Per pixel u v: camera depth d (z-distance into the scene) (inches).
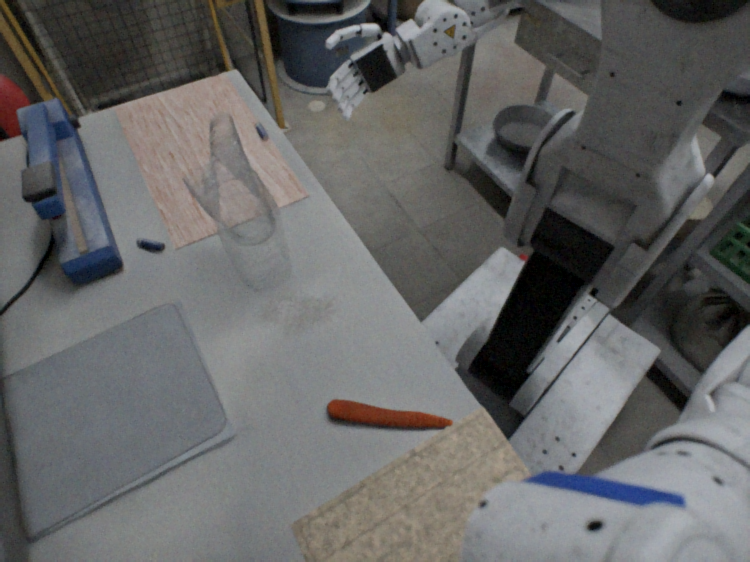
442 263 74.96
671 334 61.23
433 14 33.38
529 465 43.31
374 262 31.87
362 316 29.53
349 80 36.14
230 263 32.00
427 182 85.17
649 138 21.44
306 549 22.29
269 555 22.30
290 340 28.66
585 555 7.57
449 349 49.99
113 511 23.46
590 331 48.05
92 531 22.97
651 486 9.58
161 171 37.02
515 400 41.18
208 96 42.43
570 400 46.70
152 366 27.48
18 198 35.72
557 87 100.65
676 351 60.26
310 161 88.72
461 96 74.36
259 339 28.73
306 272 31.49
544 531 8.37
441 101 98.47
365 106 97.88
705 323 55.73
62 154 35.14
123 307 30.14
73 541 22.74
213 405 26.12
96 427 25.52
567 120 28.80
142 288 30.94
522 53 108.11
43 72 66.73
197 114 40.99
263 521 23.12
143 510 23.47
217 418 25.71
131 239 33.30
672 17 17.26
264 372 27.51
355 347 28.33
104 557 22.35
